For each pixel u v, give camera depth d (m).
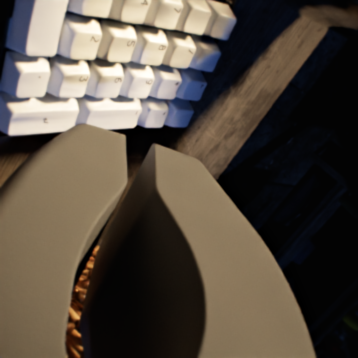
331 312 2.616
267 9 0.283
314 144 2.671
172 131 0.306
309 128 2.456
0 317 0.060
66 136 0.104
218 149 0.364
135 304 0.108
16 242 0.070
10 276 0.065
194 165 0.119
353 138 2.679
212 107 0.318
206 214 0.100
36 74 0.171
